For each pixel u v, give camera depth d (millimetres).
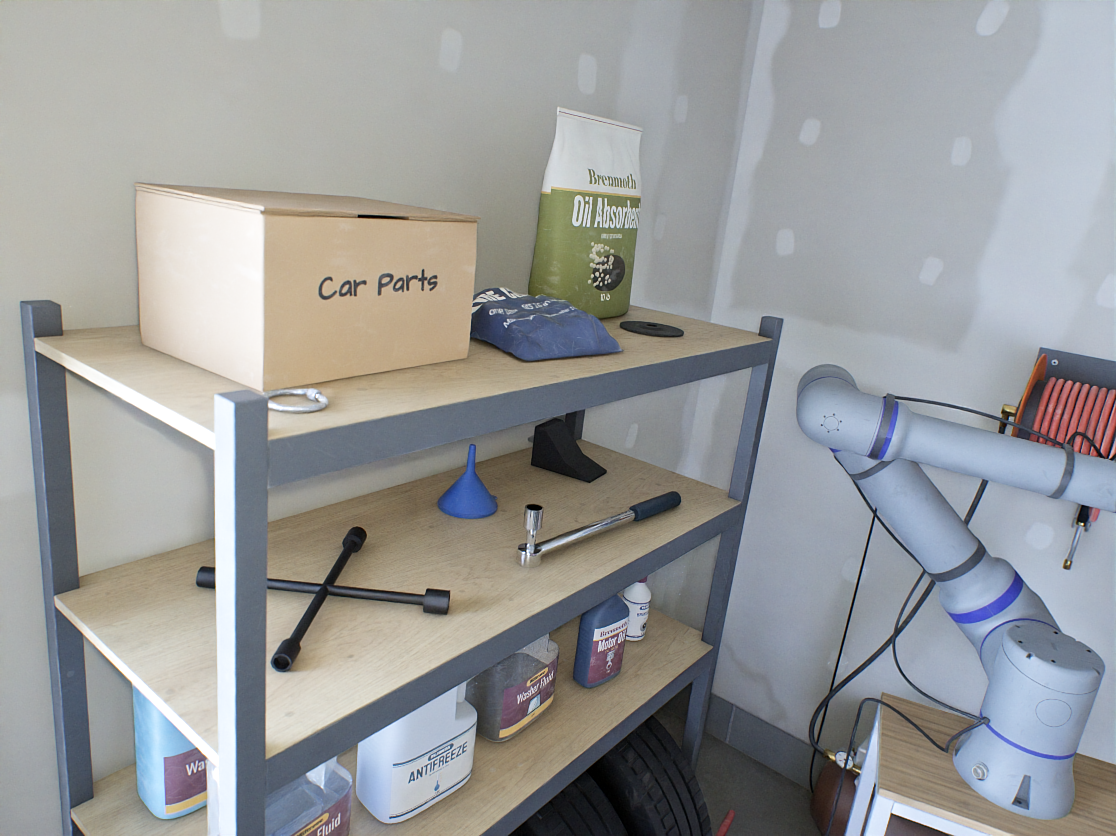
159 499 1217
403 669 1009
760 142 2307
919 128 2040
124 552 1196
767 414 2425
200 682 940
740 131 2326
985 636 1537
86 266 1051
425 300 1034
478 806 1274
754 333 1643
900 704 1666
